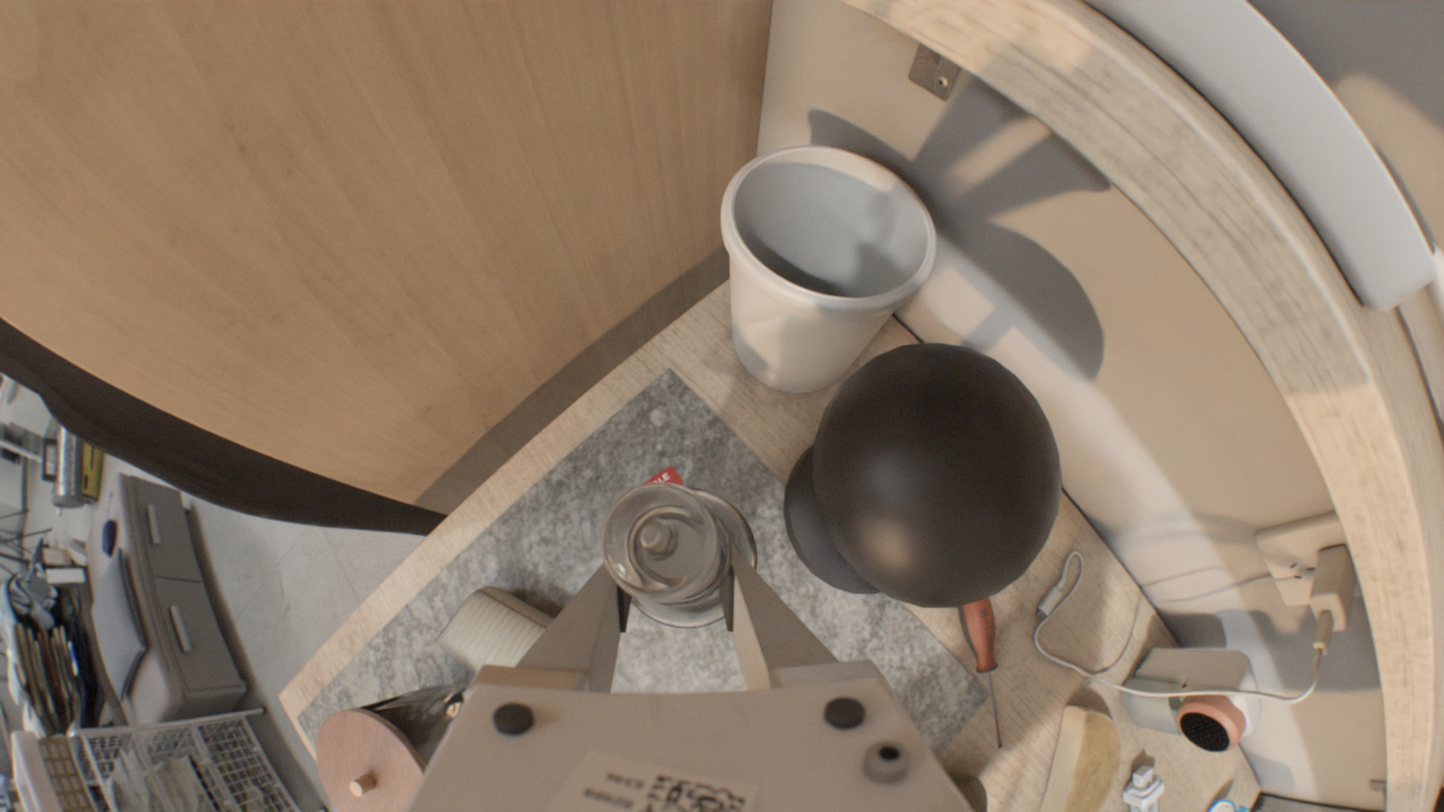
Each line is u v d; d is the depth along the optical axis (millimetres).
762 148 381
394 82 138
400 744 180
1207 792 253
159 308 102
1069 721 288
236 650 910
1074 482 350
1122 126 56
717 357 387
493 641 260
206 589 955
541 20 165
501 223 255
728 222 248
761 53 286
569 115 228
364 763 172
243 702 855
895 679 313
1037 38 57
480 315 299
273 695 888
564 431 363
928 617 329
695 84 274
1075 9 52
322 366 213
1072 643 321
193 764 491
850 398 217
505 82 182
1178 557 279
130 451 137
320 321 194
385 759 175
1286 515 167
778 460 363
